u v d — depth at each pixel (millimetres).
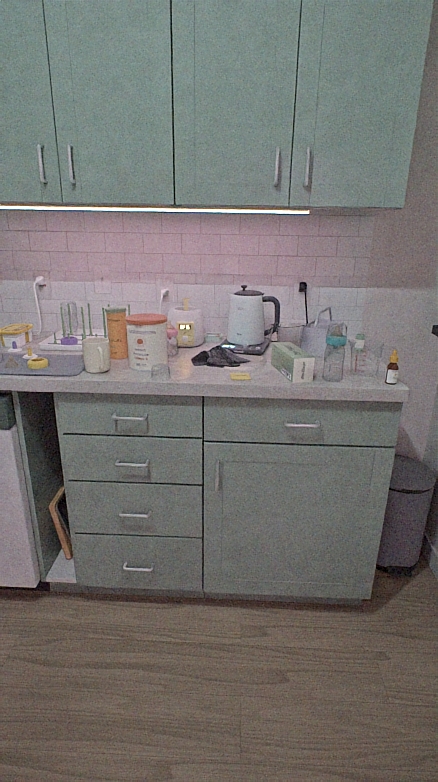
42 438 1619
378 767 1221
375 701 1388
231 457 1449
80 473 1495
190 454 1454
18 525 1555
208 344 1761
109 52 1298
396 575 1831
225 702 1378
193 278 1822
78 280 1843
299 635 1605
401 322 1853
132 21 1270
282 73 1297
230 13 1255
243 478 1477
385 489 1467
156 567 1619
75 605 1713
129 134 1369
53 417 1711
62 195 1435
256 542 1563
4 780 1179
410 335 1870
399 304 1828
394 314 1843
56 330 1920
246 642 1575
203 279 1821
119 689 1411
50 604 1716
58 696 1388
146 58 1300
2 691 1399
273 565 1595
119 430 1434
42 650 1534
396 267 1779
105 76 1319
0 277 1856
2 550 1596
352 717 1342
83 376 1385
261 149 1369
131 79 1319
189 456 1457
